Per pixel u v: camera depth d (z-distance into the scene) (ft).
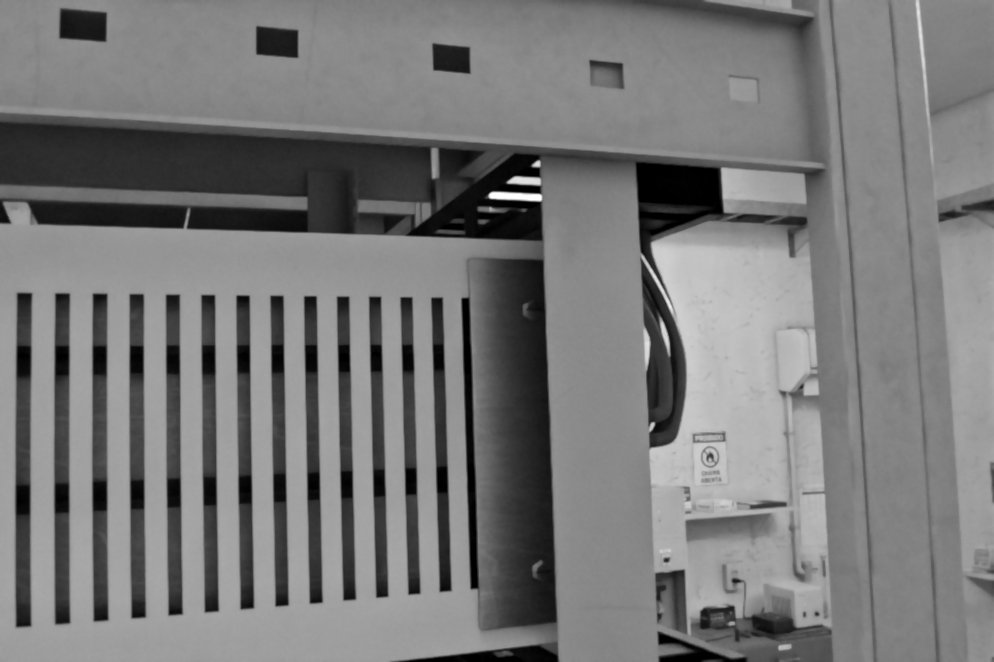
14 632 1.007
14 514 1.019
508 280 1.231
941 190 15.902
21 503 1.070
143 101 0.979
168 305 1.155
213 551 1.144
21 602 1.068
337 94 1.050
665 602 13.054
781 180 15.821
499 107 1.114
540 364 1.235
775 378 15.395
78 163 2.574
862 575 1.175
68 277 1.061
